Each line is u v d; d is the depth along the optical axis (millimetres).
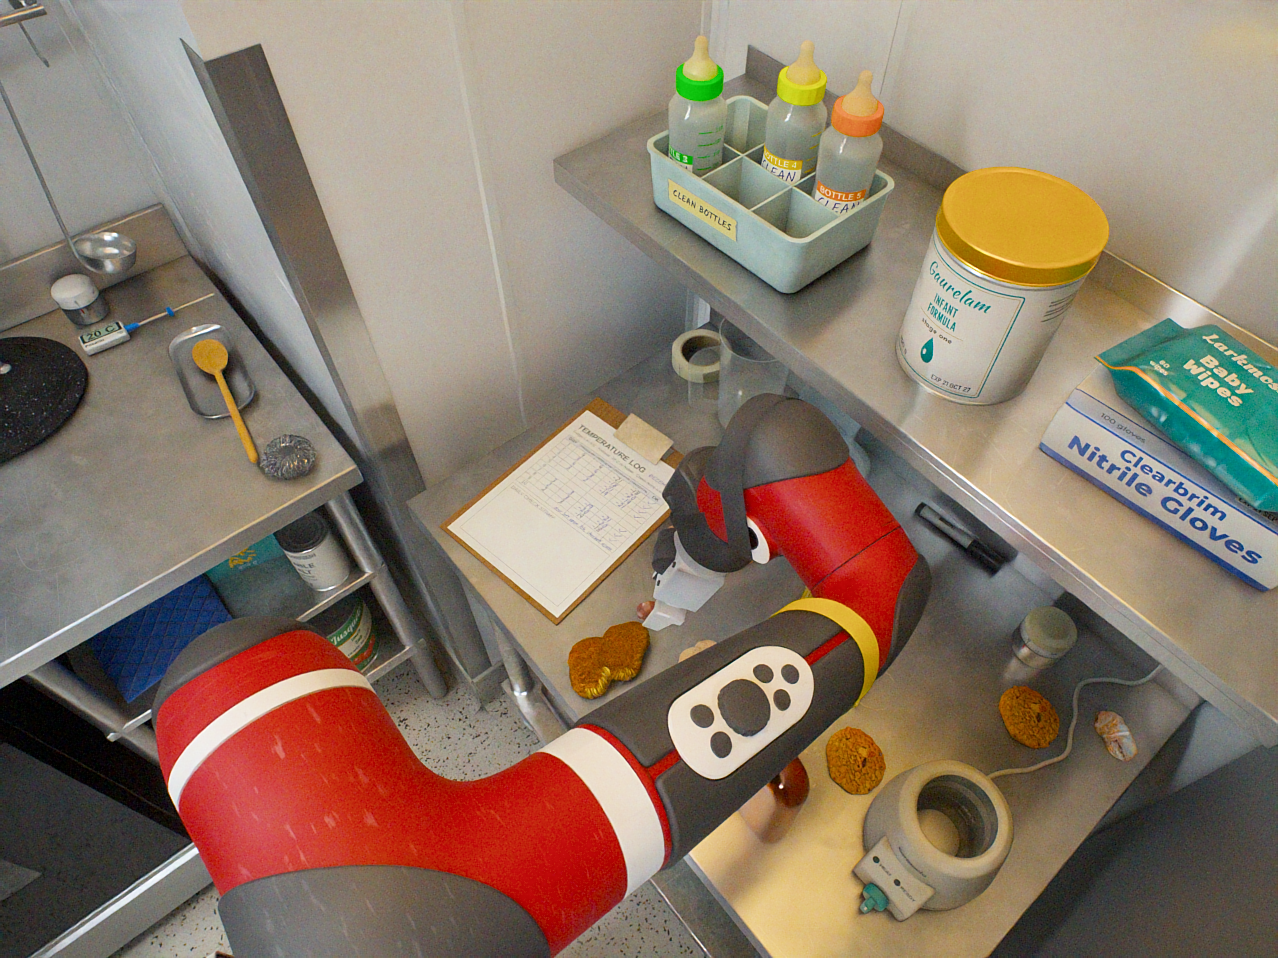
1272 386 612
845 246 821
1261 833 715
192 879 1599
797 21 957
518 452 1226
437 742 1876
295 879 350
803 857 909
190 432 1229
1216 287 752
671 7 998
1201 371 619
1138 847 1011
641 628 1031
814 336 783
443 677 1965
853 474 624
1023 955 1053
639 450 1223
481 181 975
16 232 1281
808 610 554
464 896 361
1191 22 659
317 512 1366
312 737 390
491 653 1776
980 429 720
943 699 1017
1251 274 723
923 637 1064
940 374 723
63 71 1192
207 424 1239
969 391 723
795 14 954
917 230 878
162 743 406
